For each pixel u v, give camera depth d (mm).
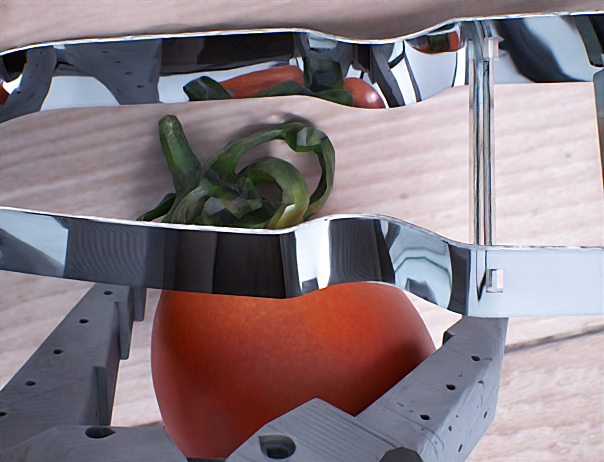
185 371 297
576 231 347
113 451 241
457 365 284
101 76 306
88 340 286
